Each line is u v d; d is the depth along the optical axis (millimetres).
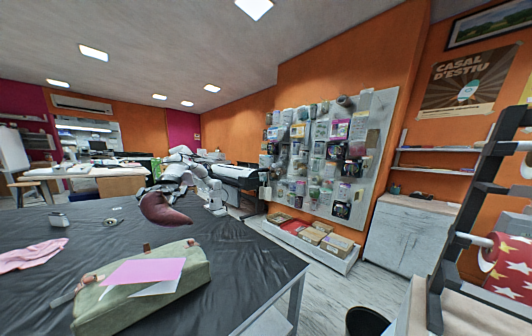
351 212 1582
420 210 1192
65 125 4583
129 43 1723
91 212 1180
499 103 1137
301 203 1839
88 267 645
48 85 3054
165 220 408
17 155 2586
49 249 720
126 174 1966
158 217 400
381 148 1330
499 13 1083
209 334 427
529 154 287
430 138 1409
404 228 1277
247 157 3437
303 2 1177
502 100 1126
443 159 1370
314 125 1741
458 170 1318
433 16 1246
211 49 1766
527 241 281
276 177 2214
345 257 1356
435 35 1306
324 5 1193
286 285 602
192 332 430
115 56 1982
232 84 2656
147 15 1351
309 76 1735
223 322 459
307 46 1651
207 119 4598
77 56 2018
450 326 341
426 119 1410
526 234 748
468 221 341
